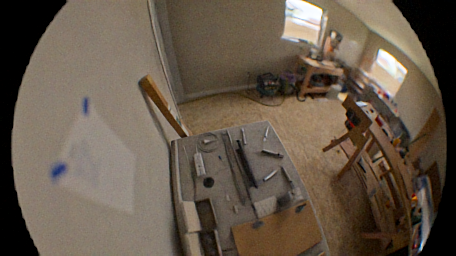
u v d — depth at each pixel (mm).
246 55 1998
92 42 146
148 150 547
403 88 983
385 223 639
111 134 292
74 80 127
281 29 1625
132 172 376
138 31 433
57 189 78
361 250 765
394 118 1615
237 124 1990
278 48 1955
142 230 319
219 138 899
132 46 403
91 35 128
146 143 539
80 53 117
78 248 71
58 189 81
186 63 1861
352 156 1158
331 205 1235
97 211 172
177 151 836
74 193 121
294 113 2156
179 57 1736
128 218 277
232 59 2014
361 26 1173
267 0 1148
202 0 1052
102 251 128
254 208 636
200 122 2028
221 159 799
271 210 625
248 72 2277
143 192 414
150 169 526
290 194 603
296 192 673
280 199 612
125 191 308
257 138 896
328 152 1679
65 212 81
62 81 88
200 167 750
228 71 2197
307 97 2492
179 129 856
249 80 2461
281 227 554
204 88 2366
